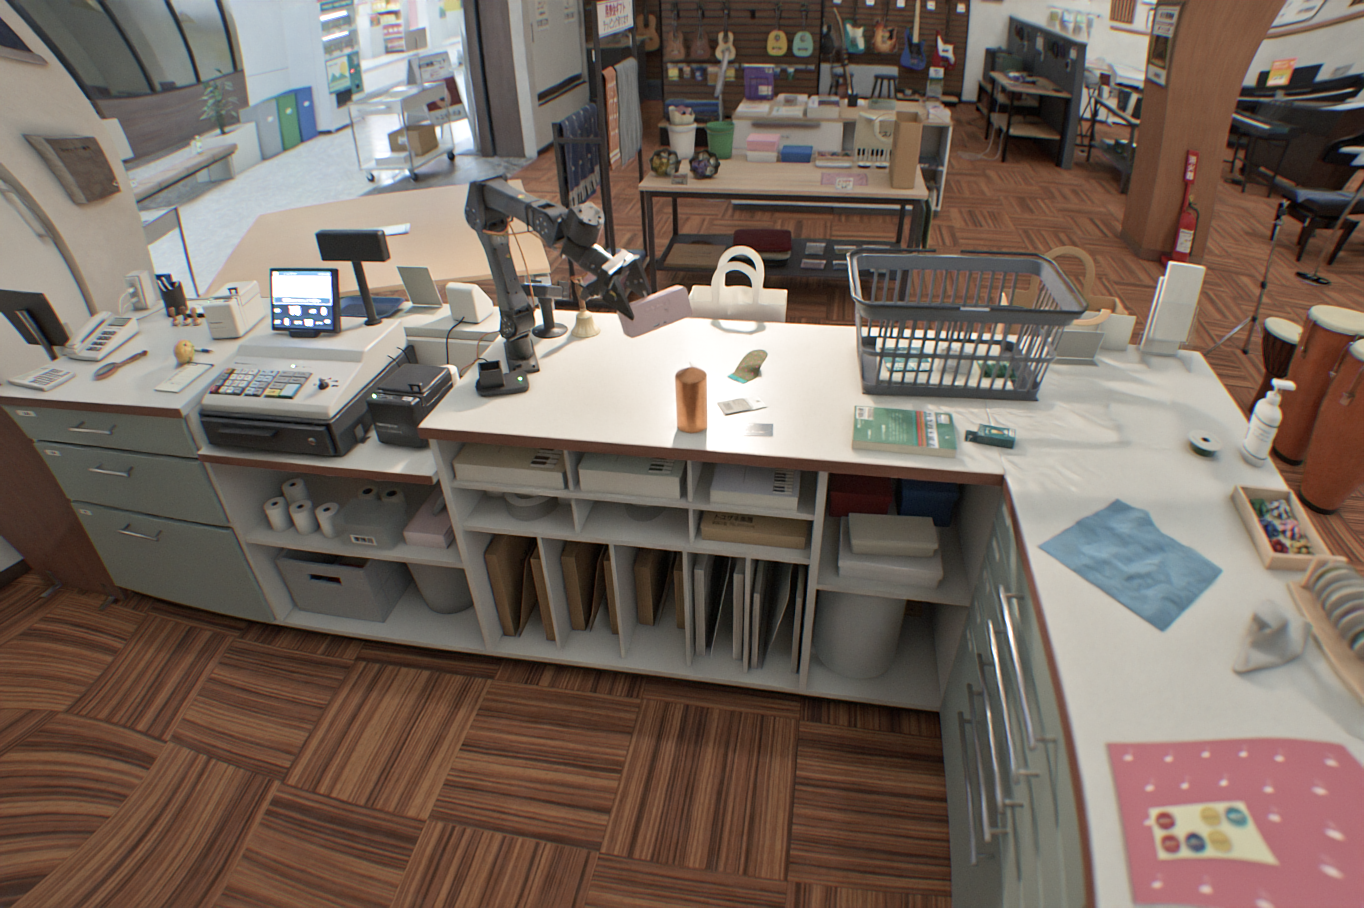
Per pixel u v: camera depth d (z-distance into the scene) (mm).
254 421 1784
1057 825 1010
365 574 2120
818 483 1606
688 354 1939
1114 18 8697
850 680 2044
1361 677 1009
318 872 1678
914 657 2107
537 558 1985
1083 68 6413
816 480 1782
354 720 2070
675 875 1714
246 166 8011
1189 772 915
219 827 1743
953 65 9445
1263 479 1453
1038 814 1098
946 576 1813
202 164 7020
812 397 1746
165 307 2230
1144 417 1653
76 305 2676
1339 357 2532
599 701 2118
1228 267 5013
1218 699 1014
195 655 2241
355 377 1843
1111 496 1421
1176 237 4751
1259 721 969
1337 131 6394
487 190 1644
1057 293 1684
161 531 2078
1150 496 1418
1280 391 3534
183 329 2160
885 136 4171
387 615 2253
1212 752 935
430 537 1991
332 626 2231
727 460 1575
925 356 1663
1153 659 1091
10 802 1812
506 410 1717
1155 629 1140
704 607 2006
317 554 2338
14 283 2463
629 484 1723
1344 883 794
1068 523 1358
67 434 1926
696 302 2138
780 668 2080
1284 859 805
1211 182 4572
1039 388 1704
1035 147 7798
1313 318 2676
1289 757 912
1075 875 892
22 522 2276
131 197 2824
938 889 1662
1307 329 2720
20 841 1731
